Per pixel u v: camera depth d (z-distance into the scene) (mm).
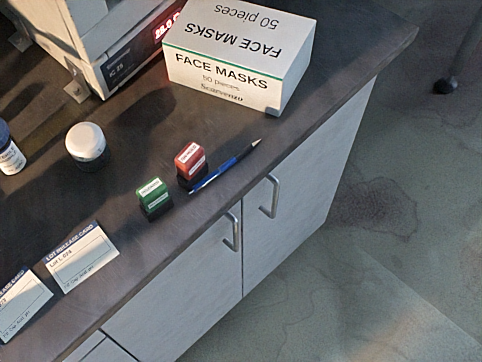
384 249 1557
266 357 1536
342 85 775
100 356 999
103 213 800
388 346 1465
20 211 838
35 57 942
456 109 1647
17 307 779
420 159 1622
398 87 1721
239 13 753
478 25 1422
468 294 1459
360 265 1558
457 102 1654
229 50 736
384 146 1664
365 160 1664
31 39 960
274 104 760
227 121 802
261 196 965
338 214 1627
